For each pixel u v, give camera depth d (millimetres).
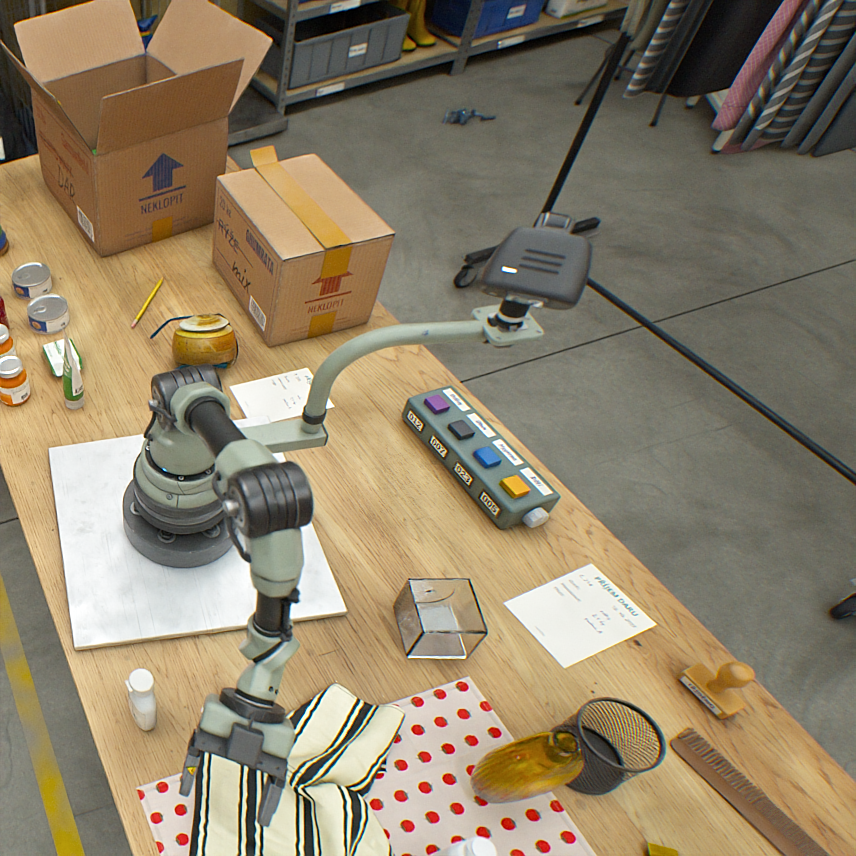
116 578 1060
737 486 1922
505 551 1006
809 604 1695
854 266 2359
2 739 1803
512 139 3135
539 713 864
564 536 1006
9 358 1302
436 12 3667
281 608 710
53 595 1074
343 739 869
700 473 1964
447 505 1067
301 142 3377
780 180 2696
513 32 3525
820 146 1481
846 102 1410
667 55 1687
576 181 2878
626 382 2202
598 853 765
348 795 807
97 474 1189
